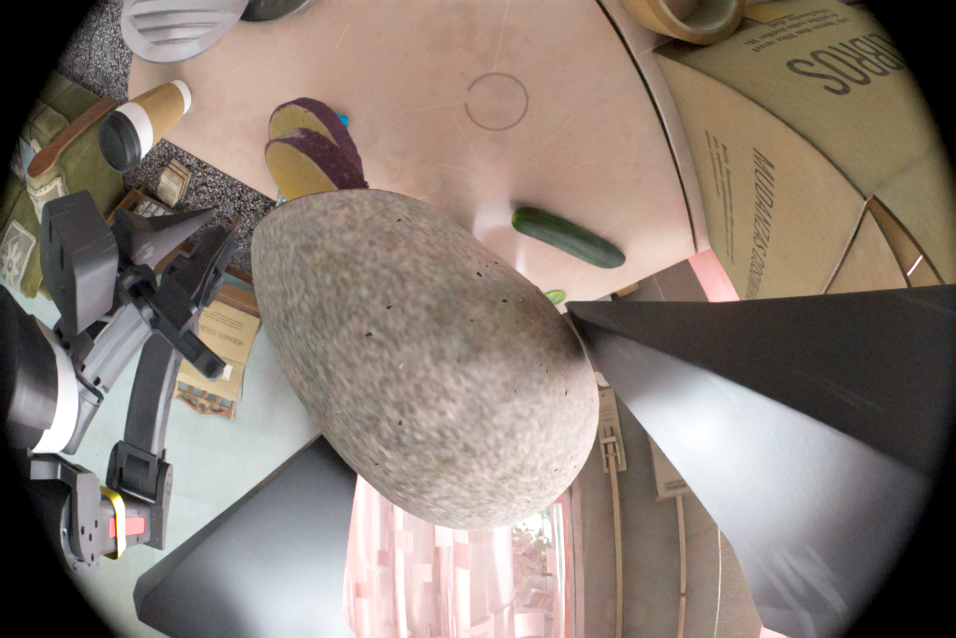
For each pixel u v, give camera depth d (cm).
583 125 22.9
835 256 7.0
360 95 19.6
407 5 13.2
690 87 14.1
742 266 24.4
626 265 41.6
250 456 108.6
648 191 29.2
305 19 12.2
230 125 18.4
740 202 17.8
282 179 7.4
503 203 31.7
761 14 6.5
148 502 11.4
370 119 21.8
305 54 15.0
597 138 24.0
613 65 17.3
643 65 16.7
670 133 22.2
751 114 9.2
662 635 25.1
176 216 11.8
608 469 56.4
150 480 13.1
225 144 20.0
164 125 11.6
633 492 50.2
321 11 12.0
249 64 13.9
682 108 18.2
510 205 32.0
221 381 82.6
